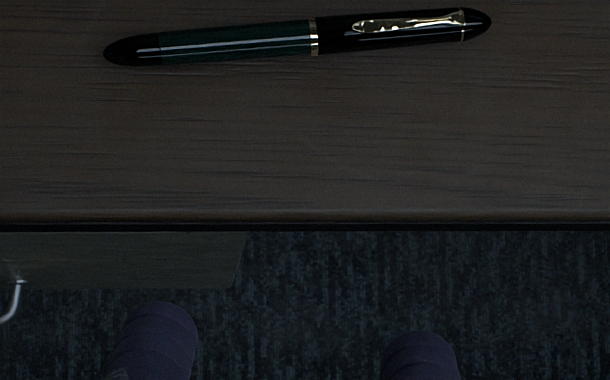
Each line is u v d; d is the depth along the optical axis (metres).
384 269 1.152
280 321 1.138
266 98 0.408
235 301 1.136
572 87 0.418
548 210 0.413
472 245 1.163
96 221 0.402
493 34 0.418
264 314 1.137
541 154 0.414
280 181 0.405
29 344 1.114
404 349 0.222
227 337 1.131
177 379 0.207
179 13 0.409
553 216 0.415
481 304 1.157
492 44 0.417
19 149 0.398
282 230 0.427
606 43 0.421
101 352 1.119
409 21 0.401
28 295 1.119
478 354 1.151
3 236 0.593
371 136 0.410
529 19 0.420
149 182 0.401
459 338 1.151
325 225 0.413
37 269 0.804
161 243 0.637
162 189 0.401
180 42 0.395
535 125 0.415
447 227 0.424
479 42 0.417
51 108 0.401
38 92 0.401
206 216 0.404
